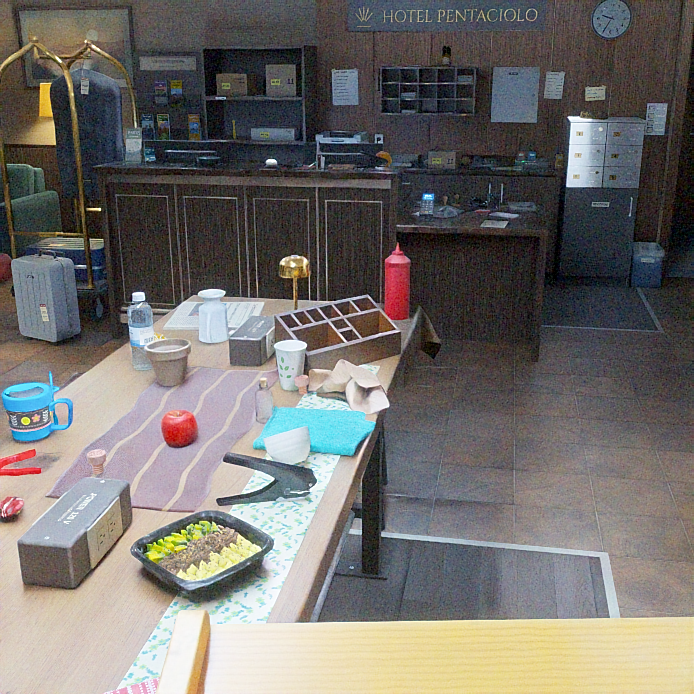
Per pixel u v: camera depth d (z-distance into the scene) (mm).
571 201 6620
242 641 745
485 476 3698
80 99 6076
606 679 699
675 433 4125
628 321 5914
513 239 5252
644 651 732
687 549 3141
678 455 3894
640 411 4386
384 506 3449
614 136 6417
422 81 6947
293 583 1337
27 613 1265
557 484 3627
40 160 7771
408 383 4774
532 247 5247
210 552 1352
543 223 5014
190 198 5210
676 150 6787
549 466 3789
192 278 5371
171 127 7423
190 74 7251
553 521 3334
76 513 1388
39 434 1835
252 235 5212
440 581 2949
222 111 7294
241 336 2288
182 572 1307
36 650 1185
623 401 4516
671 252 8066
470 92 6908
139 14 7213
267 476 1680
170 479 1667
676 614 2771
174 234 5300
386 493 3553
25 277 5344
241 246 5248
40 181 7709
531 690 687
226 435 1860
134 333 2226
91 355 5239
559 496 3527
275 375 2212
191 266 5347
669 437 4081
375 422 1948
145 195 5252
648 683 694
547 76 6775
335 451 1763
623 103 6738
